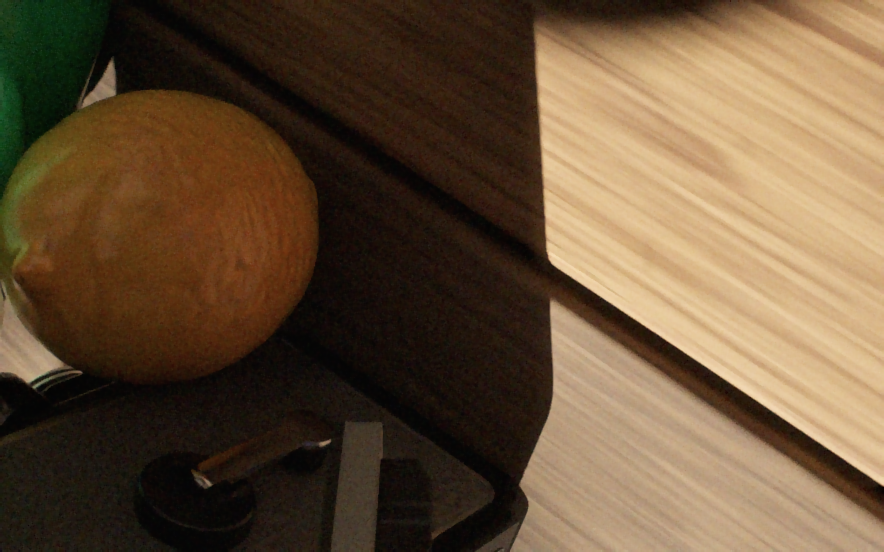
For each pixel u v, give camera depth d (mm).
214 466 247
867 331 244
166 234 247
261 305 266
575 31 264
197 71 323
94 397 287
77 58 295
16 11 271
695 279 262
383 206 300
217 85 320
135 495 244
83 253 245
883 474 248
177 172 251
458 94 283
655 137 260
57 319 250
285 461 267
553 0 265
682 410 269
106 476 248
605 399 279
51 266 246
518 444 294
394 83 291
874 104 234
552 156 273
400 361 307
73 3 285
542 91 271
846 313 246
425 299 299
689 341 265
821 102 240
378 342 309
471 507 276
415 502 179
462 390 299
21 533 228
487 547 270
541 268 286
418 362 304
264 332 274
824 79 238
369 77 294
